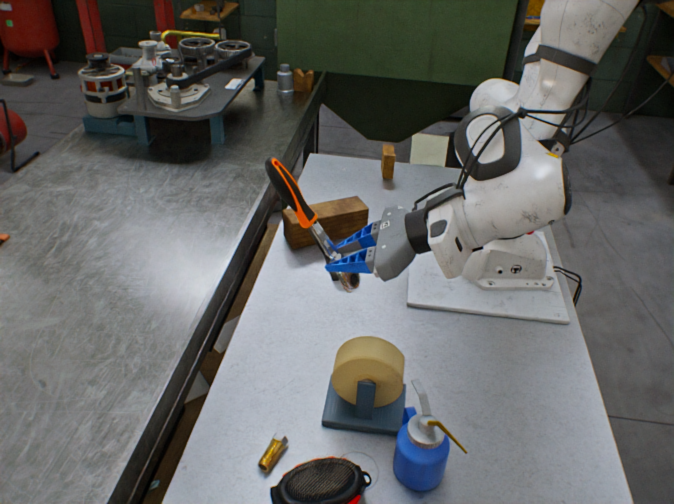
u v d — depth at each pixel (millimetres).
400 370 857
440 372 1002
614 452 884
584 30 746
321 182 1545
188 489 799
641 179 3525
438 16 2041
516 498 813
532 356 1046
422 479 795
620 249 2874
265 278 1194
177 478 812
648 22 4051
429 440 773
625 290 2600
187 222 1334
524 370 1016
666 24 4043
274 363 1000
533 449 881
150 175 1510
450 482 828
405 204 1472
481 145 732
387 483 822
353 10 2068
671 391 2114
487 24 2035
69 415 878
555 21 764
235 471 825
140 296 1113
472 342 1068
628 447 1901
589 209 3189
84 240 1255
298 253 1272
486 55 2096
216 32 3964
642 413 2022
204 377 1724
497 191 716
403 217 811
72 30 4636
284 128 1801
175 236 1285
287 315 1104
